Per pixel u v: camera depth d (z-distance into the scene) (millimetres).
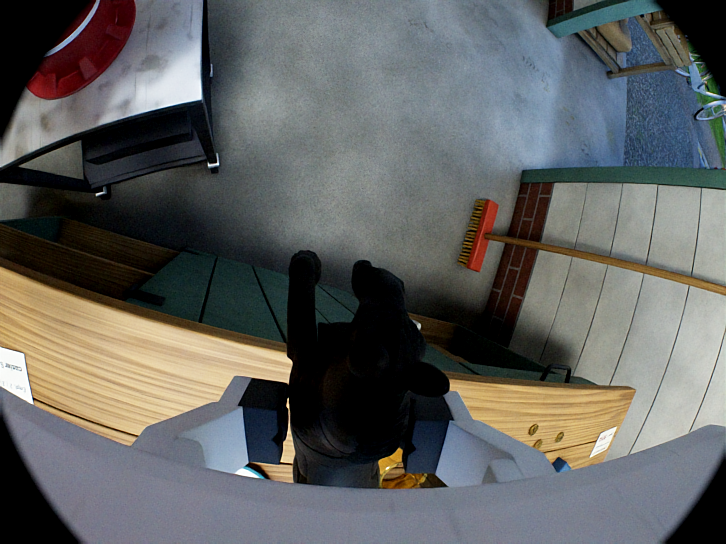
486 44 1357
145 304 375
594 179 1151
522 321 1360
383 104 1233
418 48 1239
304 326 97
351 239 1282
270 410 75
